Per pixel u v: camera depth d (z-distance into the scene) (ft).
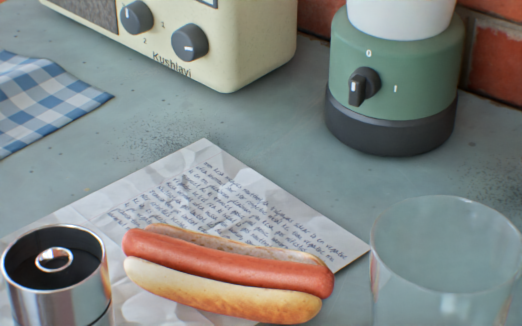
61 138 2.349
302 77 2.579
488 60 2.457
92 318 1.408
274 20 2.438
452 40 2.151
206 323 1.834
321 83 2.554
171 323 1.834
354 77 2.110
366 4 2.098
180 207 2.119
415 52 2.111
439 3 2.077
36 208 2.129
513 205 2.133
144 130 2.377
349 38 2.161
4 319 1.843
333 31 2.214
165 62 2.547
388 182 2.203
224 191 2.165
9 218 2.101
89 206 2.123
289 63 2.640
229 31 2.333
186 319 1.842
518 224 2.080
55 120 2.405
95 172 2.236
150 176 2.211
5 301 1.883
